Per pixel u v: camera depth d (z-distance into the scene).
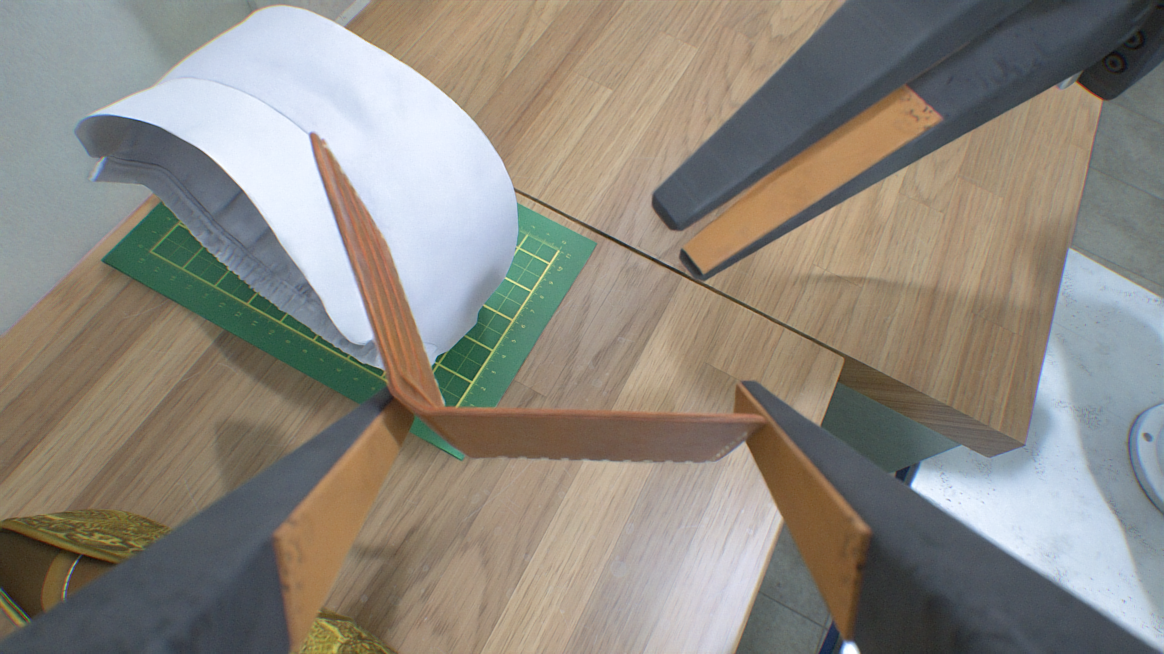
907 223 0.491
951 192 0.509
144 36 0.380
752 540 0.383
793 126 0.125
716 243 0.161
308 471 0.098
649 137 0.498
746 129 0.129
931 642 0.069
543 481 0.383
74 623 0.063
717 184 0.130
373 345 0.396
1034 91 0.160
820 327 0.446
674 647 0.355
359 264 0.129
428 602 0.350
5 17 0.311
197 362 0.389
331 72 0.285
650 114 0.507
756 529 0.386
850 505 0.090
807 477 0.103
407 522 0.366
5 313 0.383
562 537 0.372
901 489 0.093
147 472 0.361
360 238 0.141
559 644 0.349
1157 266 1.687
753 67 0.540
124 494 0.356
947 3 0.115
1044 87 0.161
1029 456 0.559
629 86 0.517
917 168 0.515
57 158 0.367
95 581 0.070
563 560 0.367
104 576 0.071
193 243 0.418
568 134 0.490
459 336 0.371
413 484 0.375
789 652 1.212
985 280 0.478
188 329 0.397
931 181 0.511
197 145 0.248
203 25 0.412
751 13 0.567
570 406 0.404
